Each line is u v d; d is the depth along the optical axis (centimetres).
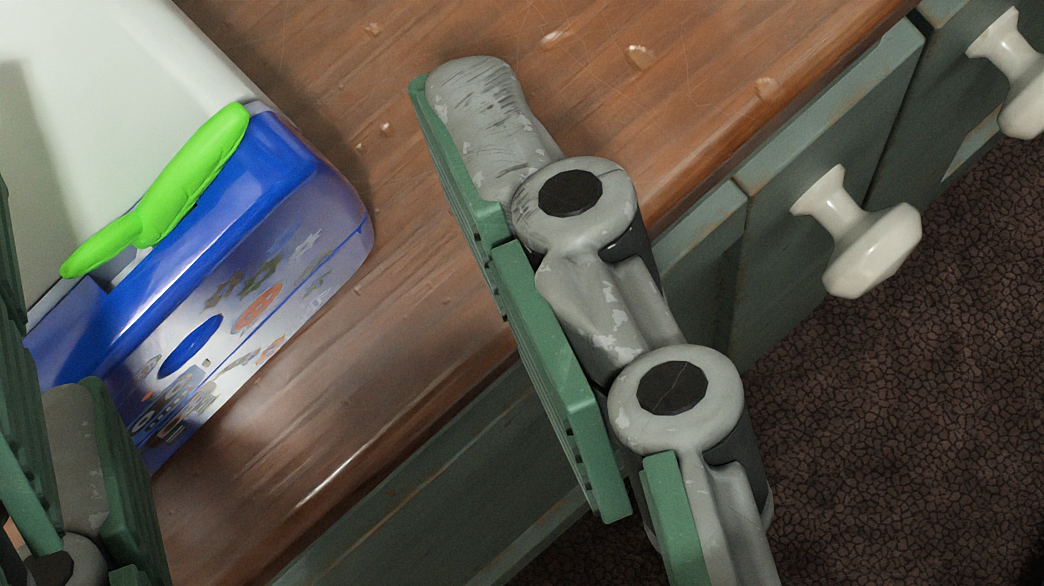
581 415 29.9
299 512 47.3
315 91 48.2
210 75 39.2
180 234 38.8
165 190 37.4
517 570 118.2
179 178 37.3
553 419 31.5
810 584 127.6
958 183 129.6
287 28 48.3
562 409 30.0
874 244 74.6
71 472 34.8
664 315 31.2
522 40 48.0
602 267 31.5
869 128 74.4
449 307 47.5
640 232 32.3
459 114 33.7
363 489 48.2
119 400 40.7
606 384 31.0
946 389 128.4
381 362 47.5
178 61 39.1
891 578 127.4
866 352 128.9
